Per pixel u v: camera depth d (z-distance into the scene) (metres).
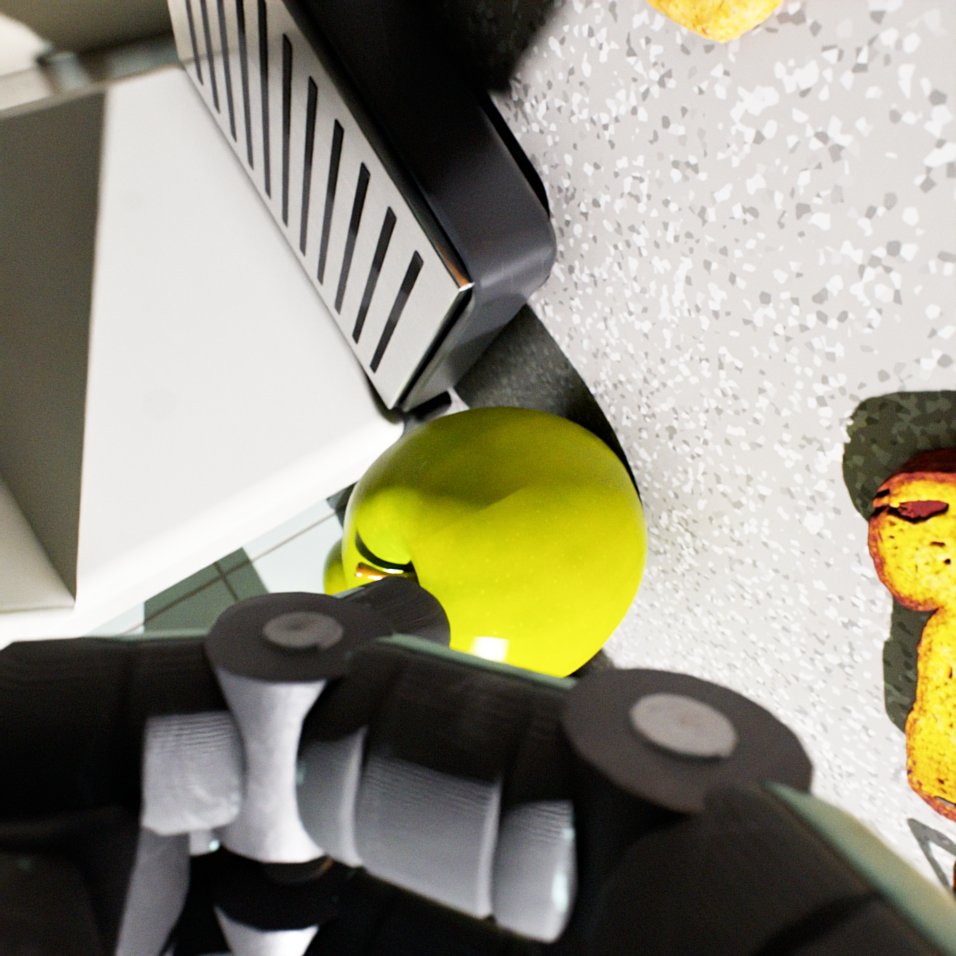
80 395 0.237
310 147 0.191
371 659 0.065
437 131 0.159
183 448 0.244
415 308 0.187
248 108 0.222
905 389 0.116
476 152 0.161
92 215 0.250
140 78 0.267
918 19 0.087
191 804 0.061
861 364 0.121
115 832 0.058
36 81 0.623
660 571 0.224
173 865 0.066
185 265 0.257
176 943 0.067
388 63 0.158
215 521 0.244
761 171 0.118
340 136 0.170
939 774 0.144
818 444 0.139
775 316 0.132
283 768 0.063
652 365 0.173
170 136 0.266
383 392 0.257
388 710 0.060
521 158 0.176
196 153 0.268
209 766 0.061
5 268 0.237
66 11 0.597
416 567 0.172
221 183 0.268
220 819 0.064
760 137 0.115
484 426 0.188
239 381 0.255
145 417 0.242
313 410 0.261
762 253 0.127
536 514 0.169
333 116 0.168
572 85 0.147
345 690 0.062
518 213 0.161
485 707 0.060
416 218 0.158
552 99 0.154
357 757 0.059
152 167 0.261
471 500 0.167
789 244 0.121
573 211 0.169
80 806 0.057
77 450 0.233
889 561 0.126
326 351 0.268
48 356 0.236
